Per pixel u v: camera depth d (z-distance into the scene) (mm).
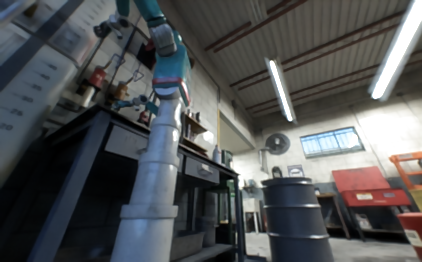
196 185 1342
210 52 3557
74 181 499
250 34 3178
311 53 3581
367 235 3255
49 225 431
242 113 4982
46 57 582
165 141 522
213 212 2254
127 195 1259
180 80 615
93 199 1059
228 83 4383
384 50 3494
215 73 3707
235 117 4243
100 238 1040
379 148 3728
